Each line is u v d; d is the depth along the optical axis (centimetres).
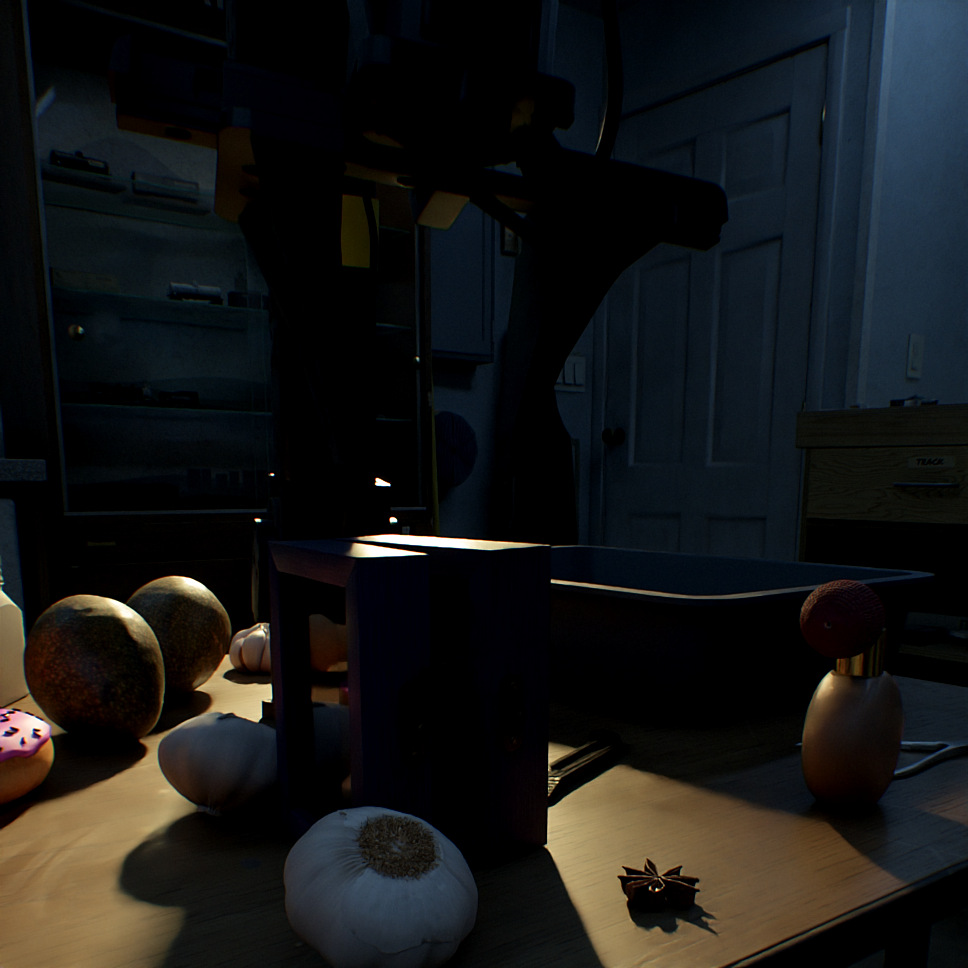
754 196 280.5
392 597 33.2
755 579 82.8
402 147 29.8
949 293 282.5
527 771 38.7
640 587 92.3
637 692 61.8
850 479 238.2
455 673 41.2
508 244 304.6
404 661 33.9
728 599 56.0
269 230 29.1
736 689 60.5
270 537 55.6
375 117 25.8
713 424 302.8
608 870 37.9
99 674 52.8
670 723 60.7
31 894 35.4
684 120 295.9
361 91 26.8
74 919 33.4
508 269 308.5
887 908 35.3
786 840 41.2
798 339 275.1
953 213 277.1
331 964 28.4
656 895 34.1
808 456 248.6
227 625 67.9
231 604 230.9
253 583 59.5
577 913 34.2
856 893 36.0
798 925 33.4
